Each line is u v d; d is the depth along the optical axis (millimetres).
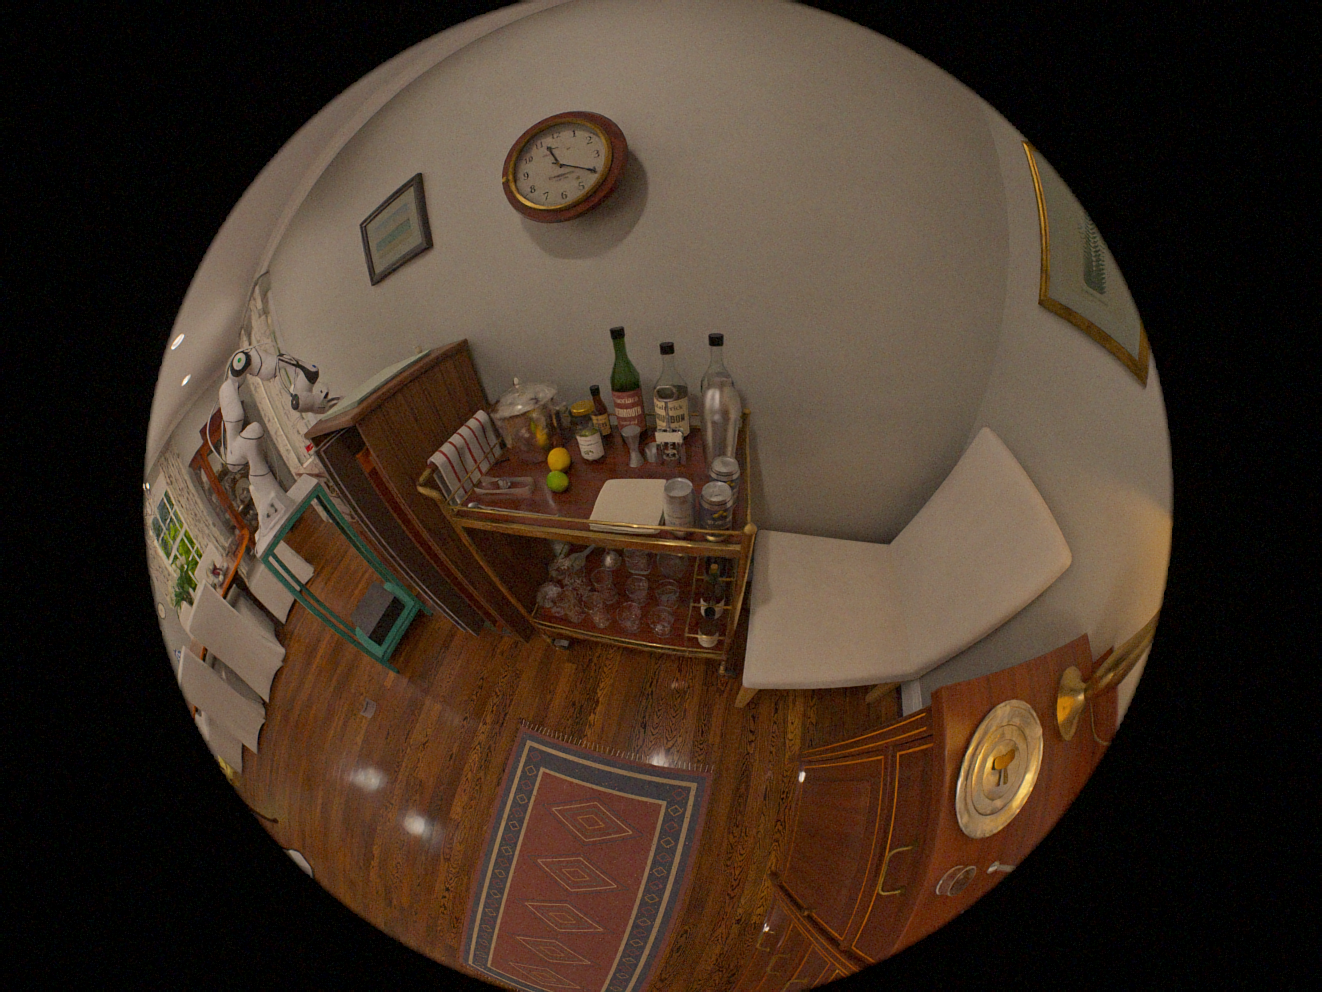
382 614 1116
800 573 876
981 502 515
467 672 1164
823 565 884
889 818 216
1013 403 463
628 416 778
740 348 750
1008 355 442
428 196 483
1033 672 179
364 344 884
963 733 184
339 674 1041
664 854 601
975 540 514
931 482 857
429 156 370
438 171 423
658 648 998
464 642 1280
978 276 386
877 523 1037
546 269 675
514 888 423
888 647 655
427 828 550
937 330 547
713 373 591
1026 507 363
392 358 925
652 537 604
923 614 631
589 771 862
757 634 765
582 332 795
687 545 577
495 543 1081
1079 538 228
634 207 540
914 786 212
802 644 719
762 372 781
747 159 408
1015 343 398
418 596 1486
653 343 787
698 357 791
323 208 354
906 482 888
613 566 1254
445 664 1187
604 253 633
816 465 938
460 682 1124
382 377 692
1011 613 352
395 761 764
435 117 250
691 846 620
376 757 746
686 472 735
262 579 1053
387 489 725
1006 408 498
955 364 583
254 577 979
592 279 686
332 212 395
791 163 389
